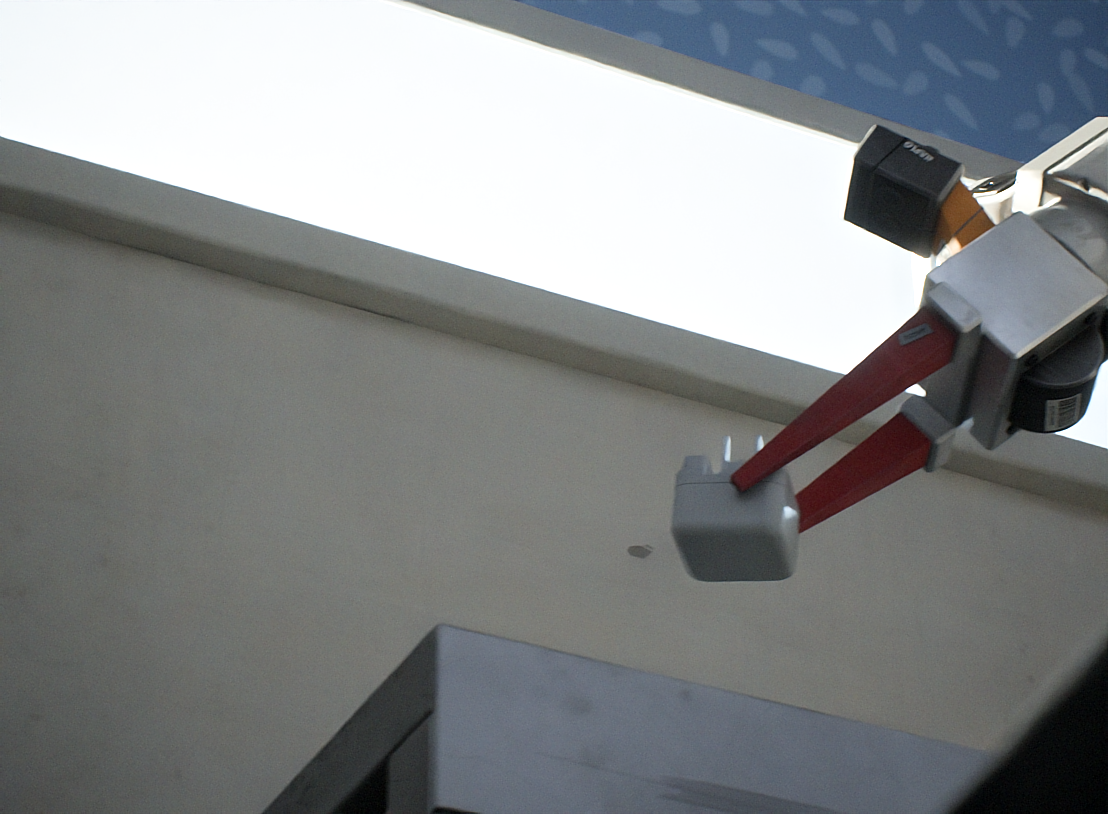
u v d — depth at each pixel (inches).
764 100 77.65
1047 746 3.97
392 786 30.60
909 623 74.10
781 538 46.41
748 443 74.74
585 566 70.53
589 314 73.20
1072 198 49.77
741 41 78.66
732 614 71.77
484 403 71.66
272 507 67.45
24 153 68.09
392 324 71.63
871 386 46.88
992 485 77.75
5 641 62.77
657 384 74.07
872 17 81.44
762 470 46.32
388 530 68.55
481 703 30.30
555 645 69.00
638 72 76.21
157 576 65.21
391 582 67.86
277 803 33.57
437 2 74.22
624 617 70.29
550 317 72.59
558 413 72.52
